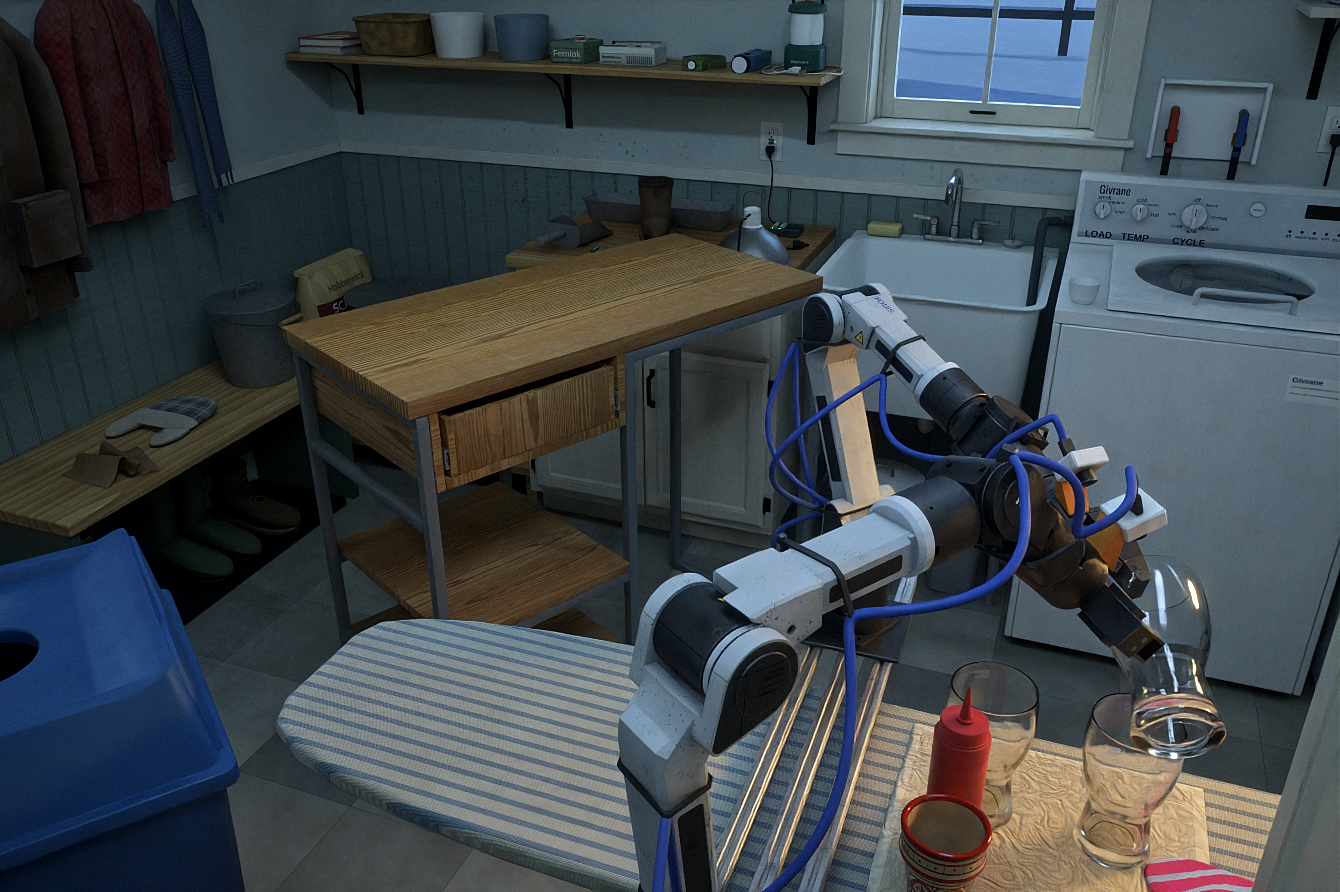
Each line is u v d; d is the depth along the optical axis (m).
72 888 1.407
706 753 0.692
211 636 2.895
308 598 3.054
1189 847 1.112
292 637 2.890
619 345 2.101
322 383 2.185
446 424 1.890
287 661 2.797
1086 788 1.187
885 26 3.116
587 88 3.415
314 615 2.980
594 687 1.347
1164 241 2.850
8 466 2.777
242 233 3.464
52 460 2.806
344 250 3.833
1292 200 2.705
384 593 3.075
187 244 3.259
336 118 3.794
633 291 2.350
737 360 2.950
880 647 1.374
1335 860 0.562
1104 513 0.864
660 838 0.673
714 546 3.295
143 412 2.992
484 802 1.173
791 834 1.111
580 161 3.517
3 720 1.356
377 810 2.331
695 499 3.184
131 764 1.389
